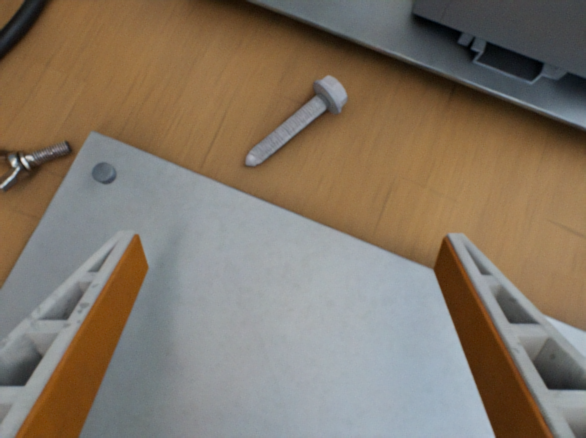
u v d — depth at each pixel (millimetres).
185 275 149
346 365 145
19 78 176
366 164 174
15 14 175
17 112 172
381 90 182
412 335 148
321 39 186
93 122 173
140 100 176
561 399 62
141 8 185
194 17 185
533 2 138
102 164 153
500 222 171
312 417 141
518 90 165
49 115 173
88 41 181
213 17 186
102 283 83
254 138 174
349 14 170
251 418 140
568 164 178
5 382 70
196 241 152
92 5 185
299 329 147
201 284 149
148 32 183
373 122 178
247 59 182
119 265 89
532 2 138
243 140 174
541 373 76
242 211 155
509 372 68
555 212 173
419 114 180
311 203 169
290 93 180
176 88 178
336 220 168
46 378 65
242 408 141
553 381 73
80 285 84
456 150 177
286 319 147
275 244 153
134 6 185
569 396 63
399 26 169
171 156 171
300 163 173
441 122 180
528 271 167
